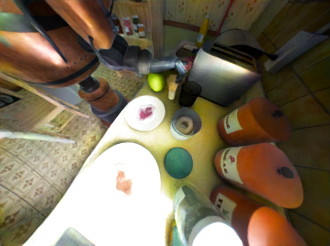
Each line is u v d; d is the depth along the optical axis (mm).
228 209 159
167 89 413
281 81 267
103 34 127
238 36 413
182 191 187
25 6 144
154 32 803
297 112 197
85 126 1200
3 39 156
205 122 344
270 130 169
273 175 133
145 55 182
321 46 200
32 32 163
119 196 215
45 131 809
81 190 215
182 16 750
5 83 1330
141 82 1679
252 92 381
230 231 87
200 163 274
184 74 225
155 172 241
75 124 1201
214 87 317
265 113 186
